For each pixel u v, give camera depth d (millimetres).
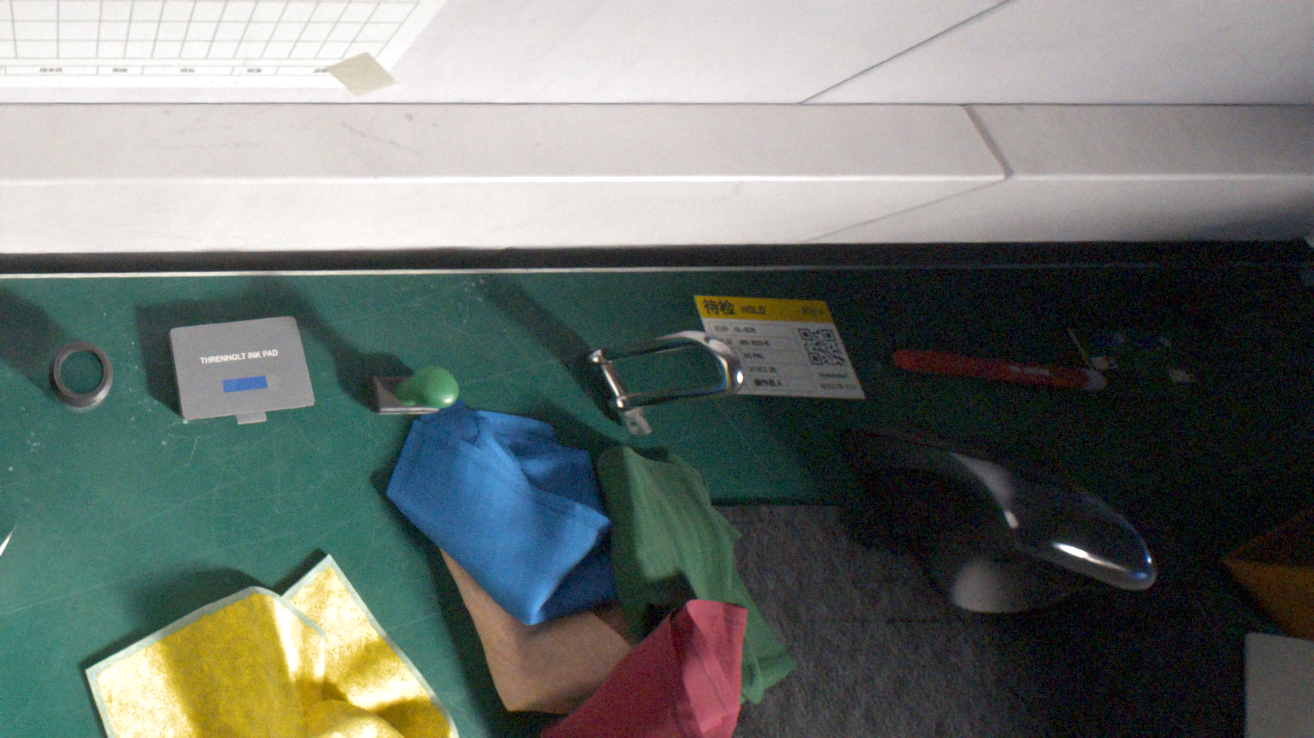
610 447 464
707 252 558
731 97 317
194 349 467
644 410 475
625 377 484
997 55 288
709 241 391
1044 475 395
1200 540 454
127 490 442
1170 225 380
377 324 493
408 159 302
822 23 264
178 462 450
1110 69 300
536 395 477
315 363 480
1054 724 405
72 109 307
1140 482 467
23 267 558
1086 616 429
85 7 244
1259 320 513
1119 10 260
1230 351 508
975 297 518
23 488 441
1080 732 404
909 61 291
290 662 394
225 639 404
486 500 425
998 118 323
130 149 299
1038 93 319
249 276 504
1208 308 462
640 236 380
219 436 458
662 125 314
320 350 484
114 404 464
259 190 305
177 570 425
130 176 294
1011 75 304
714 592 410
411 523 441
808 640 418
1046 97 323
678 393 421
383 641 409
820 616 424
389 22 256
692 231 373
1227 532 456
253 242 375
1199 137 323
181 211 328
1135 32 274
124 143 301
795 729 399
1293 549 433
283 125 307
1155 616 430
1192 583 439
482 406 472
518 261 572
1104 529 375
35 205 316
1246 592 439
